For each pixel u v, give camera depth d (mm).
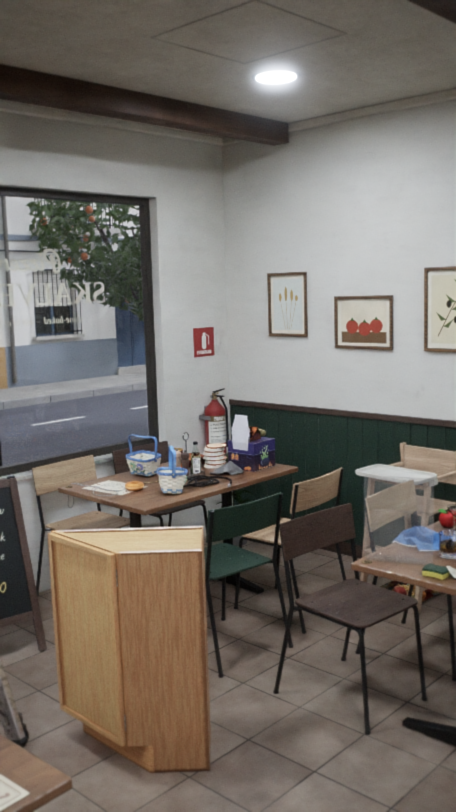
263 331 5635
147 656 2893
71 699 3165
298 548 3455
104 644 2946
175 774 2950
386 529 5107
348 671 3717
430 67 3943
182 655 2894
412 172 4671
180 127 4614
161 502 4000
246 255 5656
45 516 4832
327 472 5382
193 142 5484
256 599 4635
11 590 3990
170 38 3384
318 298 5265
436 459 4604
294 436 5545
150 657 2894
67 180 4758
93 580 2943
